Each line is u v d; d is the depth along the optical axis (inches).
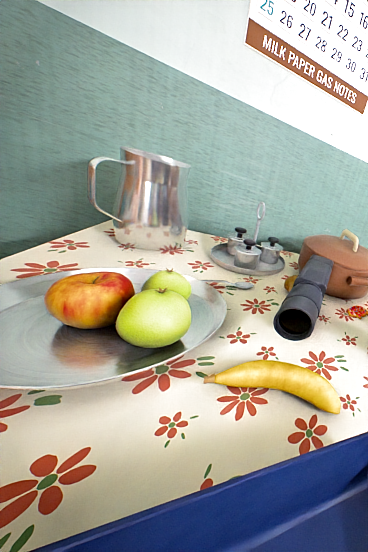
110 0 17.07
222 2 19.14
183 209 19.40
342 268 21.15
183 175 18.38
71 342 9.80
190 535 5.46
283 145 25.33
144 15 17.95
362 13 22.75
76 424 7.57
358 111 26.51
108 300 10.22
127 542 4.69
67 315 9.55
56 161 19.61
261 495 6.28
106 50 18.01
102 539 4.41
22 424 7.12
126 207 16.82
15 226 20.41
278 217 28.55
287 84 23.12
